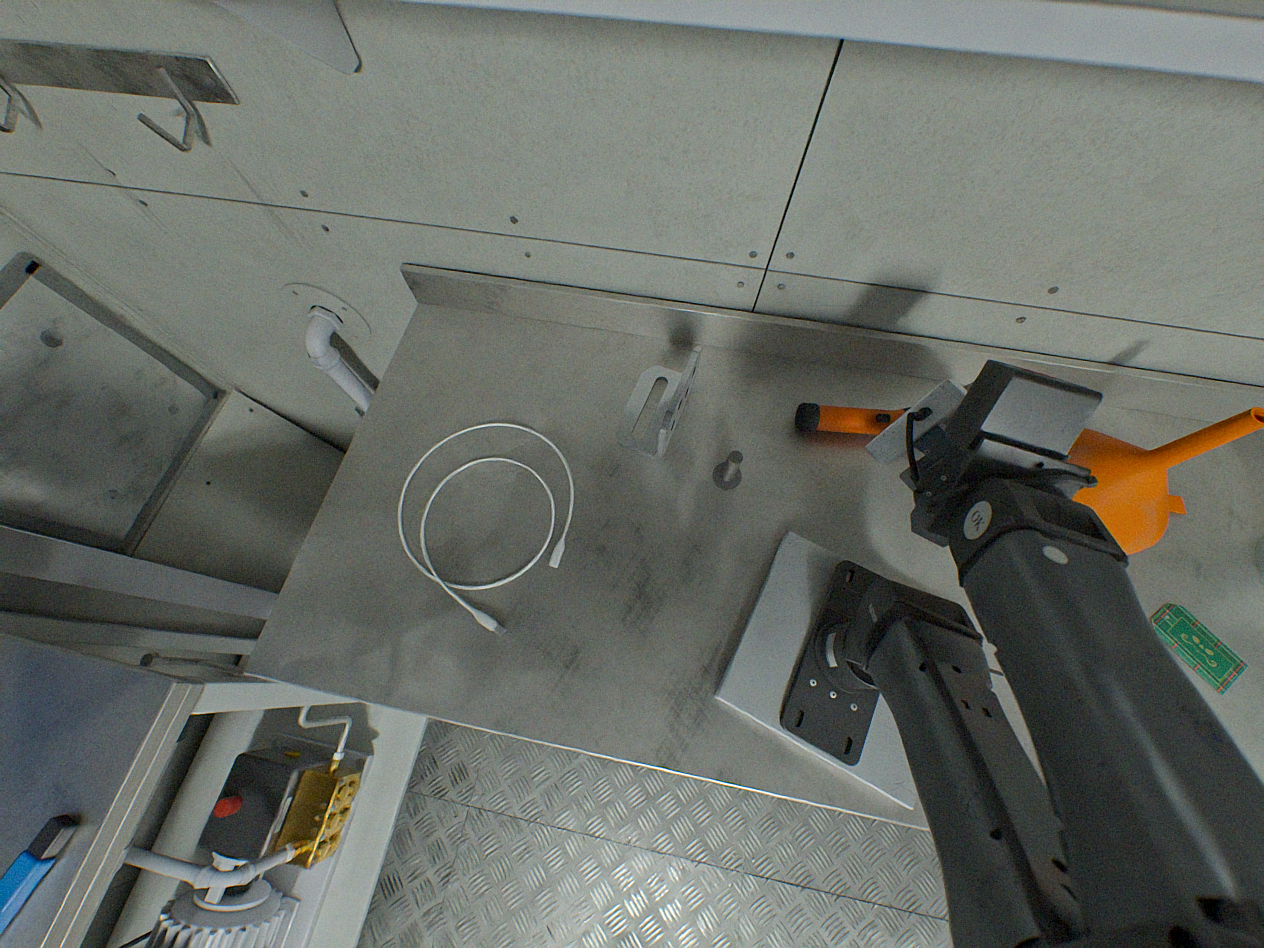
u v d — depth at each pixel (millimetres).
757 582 523
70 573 790
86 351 816
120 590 859
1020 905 177
